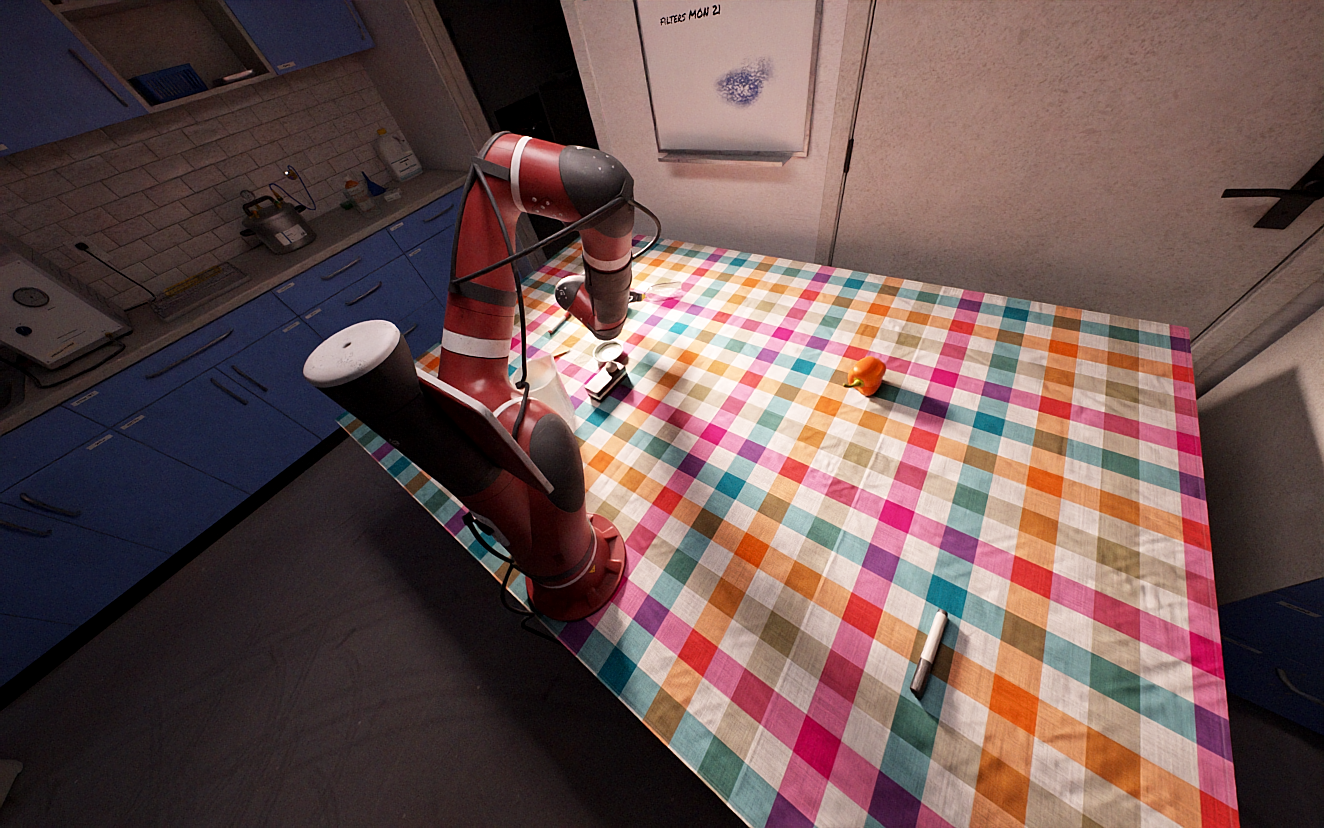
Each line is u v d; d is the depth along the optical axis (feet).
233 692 4.850
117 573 5.548
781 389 3.230
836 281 4.027
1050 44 2.673
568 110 13.018
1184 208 2.836
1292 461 2.527
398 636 4.923
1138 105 2.641
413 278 7.392
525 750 3.944
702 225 5.369
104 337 5.133
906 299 3.657
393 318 7.343
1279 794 2.937
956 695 1.832
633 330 4.124
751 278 4.343
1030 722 1.731
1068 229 3.271
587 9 4.255
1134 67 2.547
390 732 4.262
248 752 4.391
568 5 4.303
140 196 5.791
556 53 13.200
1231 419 3.091
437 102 6.766
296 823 3.903
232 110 6.214
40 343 4.769
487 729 4.117
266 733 4.482
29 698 5.300
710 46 3.797
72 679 5.365
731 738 1.880
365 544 5.915
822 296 3.912
